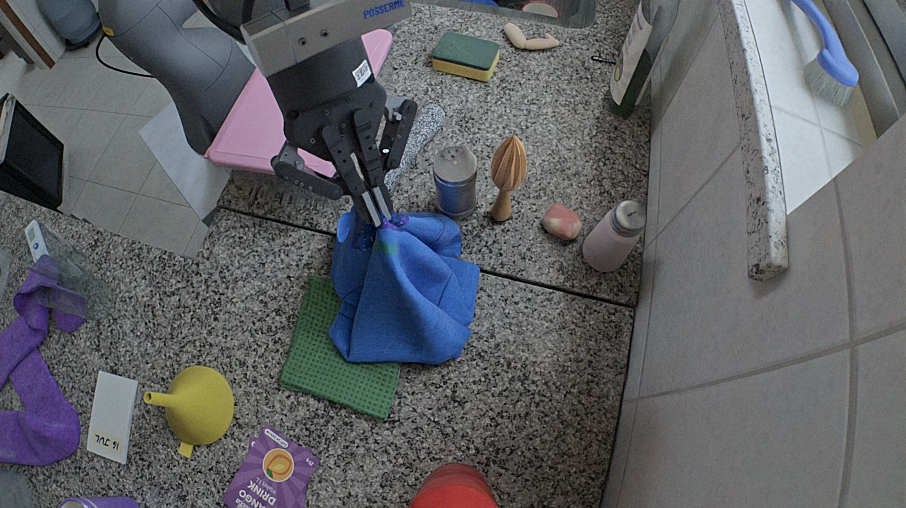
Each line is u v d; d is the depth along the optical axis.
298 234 0.556
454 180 0.475
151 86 1.825
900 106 0.246
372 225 0.398
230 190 0.583
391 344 0.474
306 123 0.297
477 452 0.458
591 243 0.510
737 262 0.301
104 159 1.662
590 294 0.527
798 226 0.228
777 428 0.202
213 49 0.681
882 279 0.148
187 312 0.515
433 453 0.458
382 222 0.376
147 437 0.452
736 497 0.216
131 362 0.488
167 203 1.561
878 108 0.268
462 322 0.496
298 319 0.508
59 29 1.804
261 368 0.491
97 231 0.562
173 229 1.517
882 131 0.264
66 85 1.896
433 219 0.497
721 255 0.330
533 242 0.551
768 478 0.194
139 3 0.496
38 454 0.415
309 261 0.542
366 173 0.354
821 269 0.198
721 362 0.289
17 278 0.531
